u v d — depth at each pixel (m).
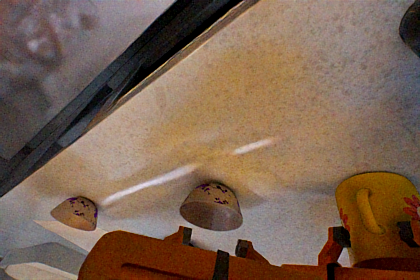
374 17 0.164
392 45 0.174
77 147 0.361
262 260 0.213
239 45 0.196
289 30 0.180
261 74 0.211
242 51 0.199
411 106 0.207
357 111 0.220
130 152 0.343
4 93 0.447
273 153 0.285
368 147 0.249
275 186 0.335
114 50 0.331
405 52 0.176
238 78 0.219
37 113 0.473
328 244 0.247
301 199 0.347
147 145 0.322
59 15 0.309
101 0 0.284
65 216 0.512
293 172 0.304
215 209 0.386
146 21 0.292
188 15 0.650
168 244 0.193
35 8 0.309
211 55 0.207
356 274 0.203
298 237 0.444
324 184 0.310
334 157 0.270
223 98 0.239
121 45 0.323
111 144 0.337
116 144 0.335
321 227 0.398
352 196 0.270
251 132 0.266
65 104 0.436
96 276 0.135
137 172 0.381
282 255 0.529
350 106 0.218
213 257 0.189
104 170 0.398
